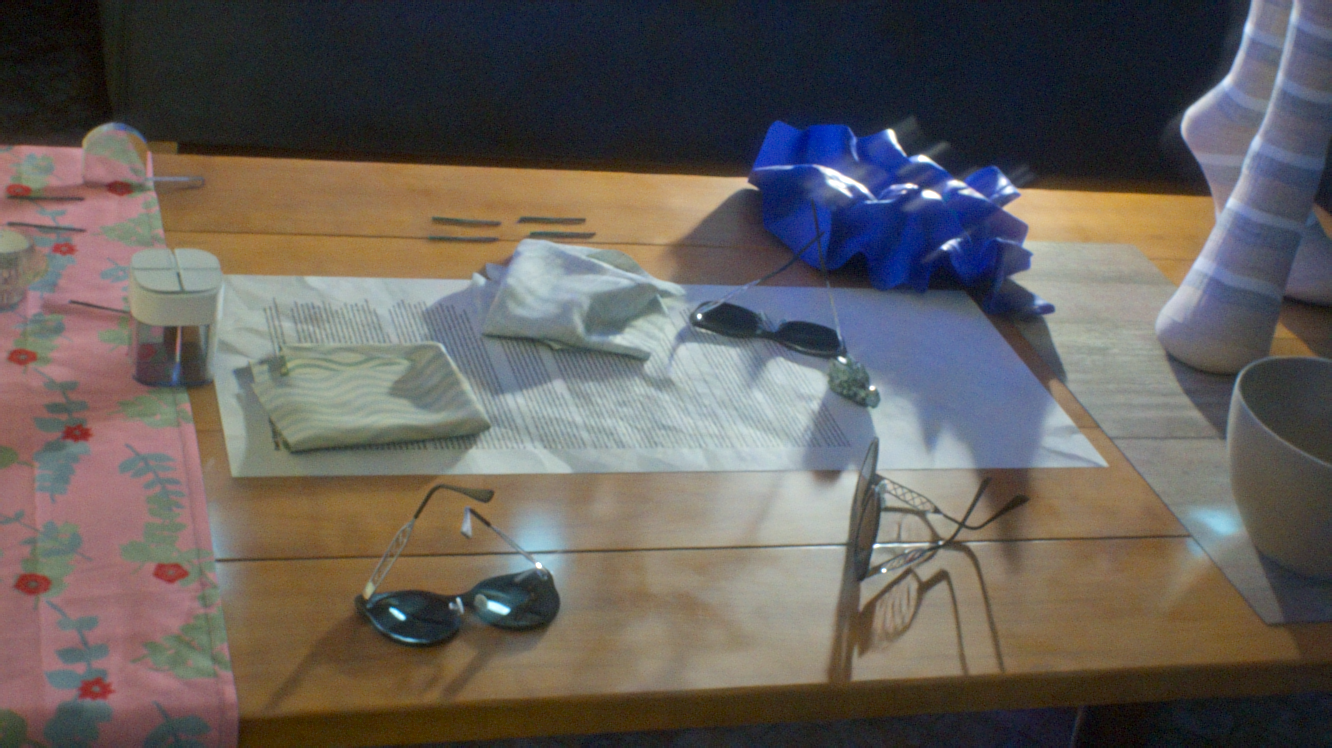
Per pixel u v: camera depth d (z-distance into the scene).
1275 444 1.428
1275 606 1.455
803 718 1.289
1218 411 1.707
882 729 2.445
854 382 1.596
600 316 1.628
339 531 1.329
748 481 1.476
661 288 1.698
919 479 1.522
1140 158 3.912
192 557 1.275
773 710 1.277
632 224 1.822
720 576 1.364
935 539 1.453
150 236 1.635
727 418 1.549
